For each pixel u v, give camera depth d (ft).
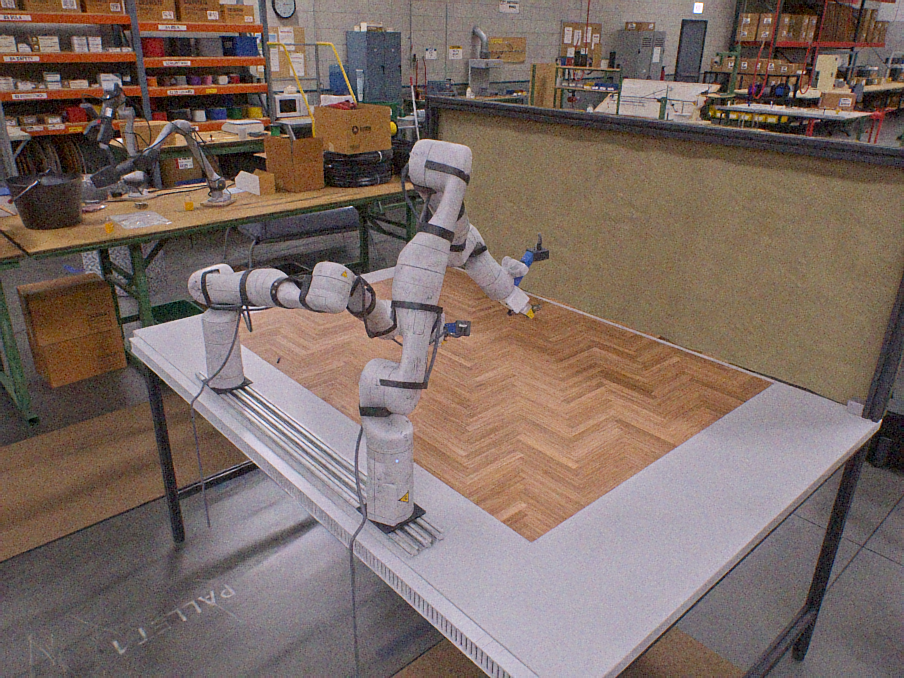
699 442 5.641
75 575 8.065
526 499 4.905
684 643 7.283
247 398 6.072
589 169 7.746
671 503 4.896
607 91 27.920
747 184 6.468
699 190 6.816
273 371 6.691
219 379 6.140
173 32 26.570
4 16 21.170
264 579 8.056
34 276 17.684
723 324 7.009
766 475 5.230
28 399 11.158
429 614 4.054
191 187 14.101
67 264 18.614
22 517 8.976
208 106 27.358
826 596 7.954
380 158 14.371
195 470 9.995
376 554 4.383
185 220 11.683
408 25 33.706
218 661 7.000
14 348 10.791
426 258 4.102
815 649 7.260
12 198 10.849
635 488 5.052
